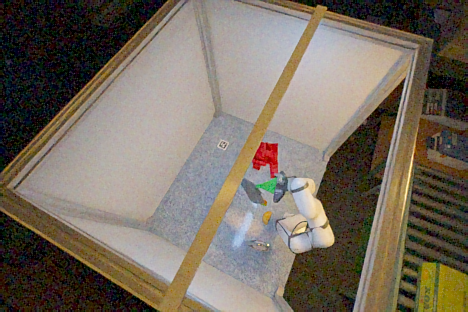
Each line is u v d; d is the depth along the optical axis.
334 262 1.919
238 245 1.337
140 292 0.440
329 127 1.325
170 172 1.418
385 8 3.317
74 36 3.094
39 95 2.750
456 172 1.592
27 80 2.856
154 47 0.854
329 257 1.936
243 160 0.536
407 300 1.196
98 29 3.242
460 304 1.059
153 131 1.069
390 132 2.207
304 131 1.477
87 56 3.016
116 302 1.812
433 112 1.733
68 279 1.838
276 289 1.236
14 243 2.031
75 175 0.755
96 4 2.907
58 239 0.484
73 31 3.080
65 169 0.710
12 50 3.093
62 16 3.068
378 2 3.379
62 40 2.962
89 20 3.197
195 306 0.428
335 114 1.208
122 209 1.091
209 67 1.297
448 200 1.424
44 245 2.021
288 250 1.320
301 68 1.045
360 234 2.009
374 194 2.158
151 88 0.932
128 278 0.450
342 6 3.355
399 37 0.725
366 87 0.976
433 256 1.288
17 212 0.510
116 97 0.782
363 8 3.327
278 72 1.131
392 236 0.474
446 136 1.546
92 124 0.736
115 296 1.739
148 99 0.942
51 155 0.609
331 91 1.083
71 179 0.746
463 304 1.059
